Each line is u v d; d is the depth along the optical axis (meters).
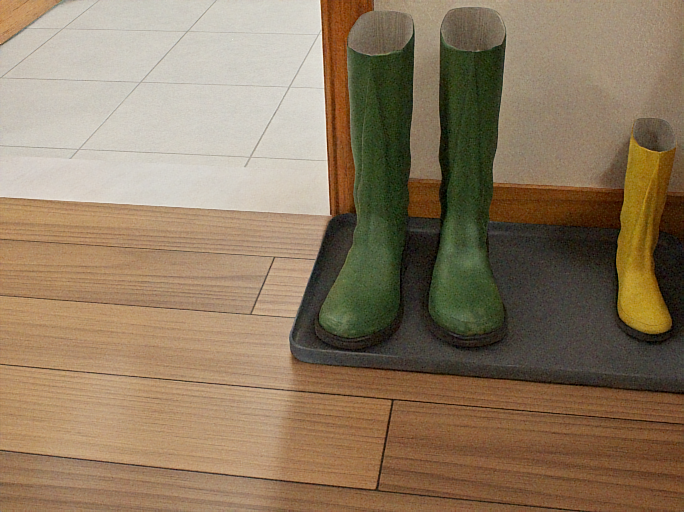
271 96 1.871
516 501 0.943
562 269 1.296
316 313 1.225
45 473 0.996
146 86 1.939
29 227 1.450
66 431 1.052
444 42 1.123
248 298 1.266
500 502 0.943
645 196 1.148
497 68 1.119
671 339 1.154
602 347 1.145
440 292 1.180
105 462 1.008
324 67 1.318
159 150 1.673
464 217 1.207
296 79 1.945
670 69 1.236
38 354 1.174
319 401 1.083
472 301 1.149
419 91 1.314
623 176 1.333
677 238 1.317
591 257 1.320
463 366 1.101
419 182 1.380
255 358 1.155
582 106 1.285
